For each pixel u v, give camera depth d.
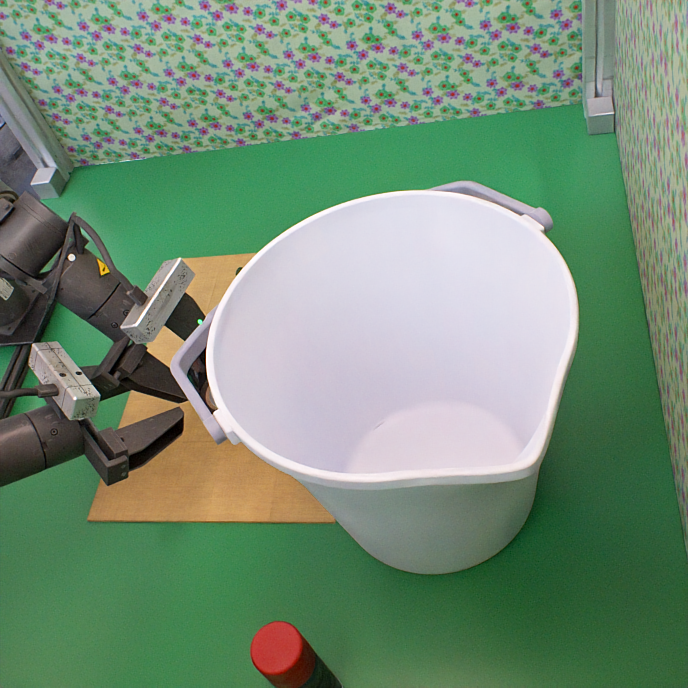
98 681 0.816
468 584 0.794
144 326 0.740
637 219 0.972
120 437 0.742
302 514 0.879
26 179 1.897
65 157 1.384
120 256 1.230
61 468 0.998
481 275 0.762
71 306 0.779
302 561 0.849
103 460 0.724
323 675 0.697
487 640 0.757
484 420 0.903
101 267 0.782
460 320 0.821
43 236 0.748
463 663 0.749
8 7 1.175
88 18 1.178
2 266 0.740
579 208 1.080
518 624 0.760
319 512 0.876
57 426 0.734
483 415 0.905
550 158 1.154
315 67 1.208
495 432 0.891
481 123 1.238
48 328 1.164
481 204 0.707
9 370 1.098
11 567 0.924
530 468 0.543
